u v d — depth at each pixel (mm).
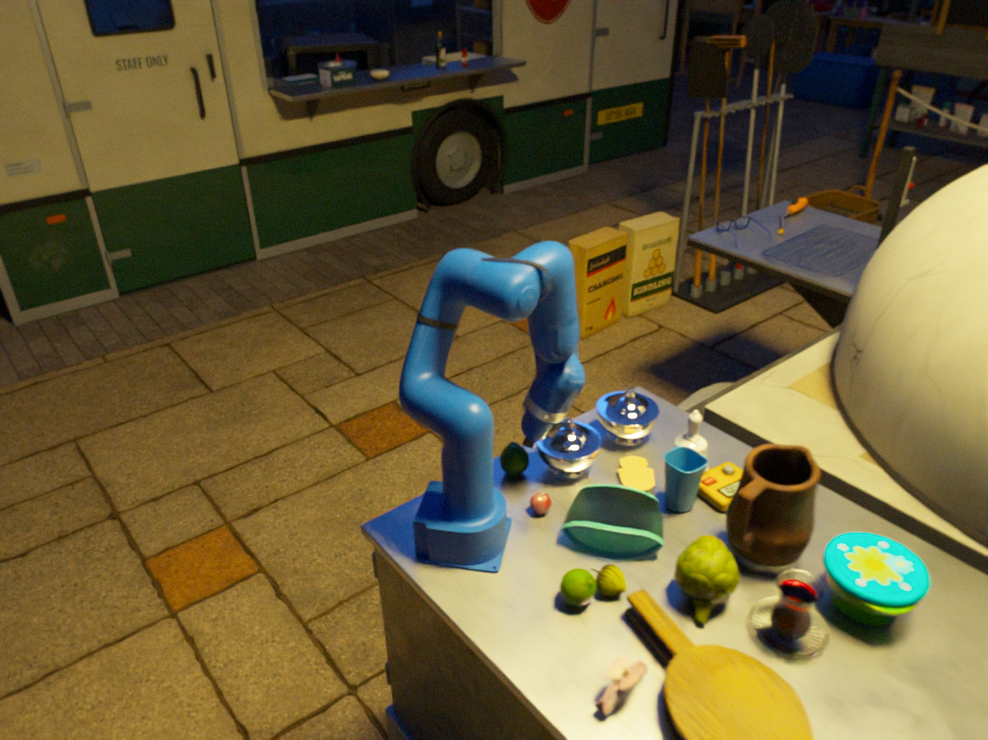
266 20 6431
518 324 4106
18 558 2653
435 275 1157
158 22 5946
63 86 3838
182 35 4083
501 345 3910
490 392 3533
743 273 4502
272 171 4697
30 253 4044
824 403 1624
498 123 5611
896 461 1403
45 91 3799
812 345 1939
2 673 2252
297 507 2866
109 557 2652
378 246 5072
